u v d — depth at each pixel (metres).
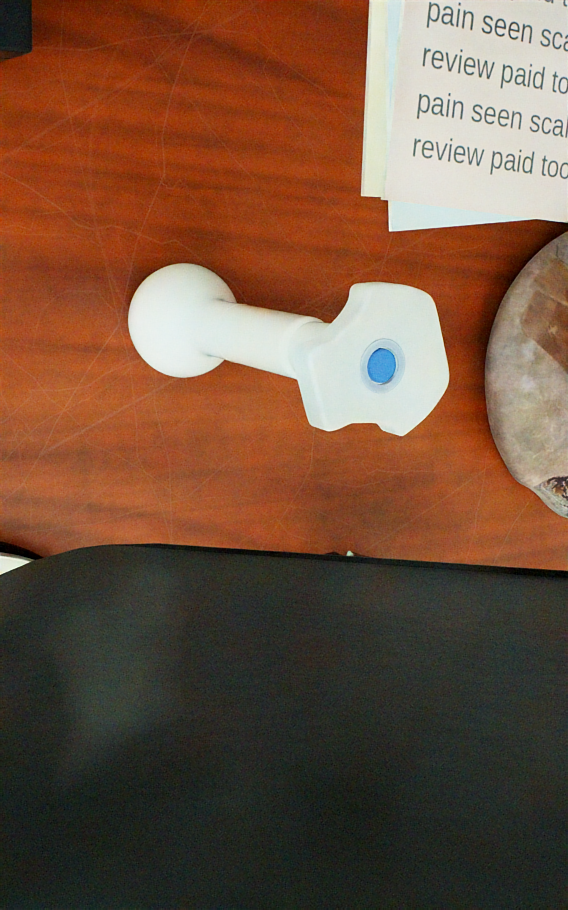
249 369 0.322
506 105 0.341
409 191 0.331
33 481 0.298
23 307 0.288
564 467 0.363
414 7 0.320
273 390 0.327
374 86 0.322
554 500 0.371
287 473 0.335
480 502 0.373
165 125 0.297
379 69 0.322
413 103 0.326
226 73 0.302
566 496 0.369
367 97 0.322
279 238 0.319
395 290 0.222
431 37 0.324
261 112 0.309
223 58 0.301
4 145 0.278
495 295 0.359
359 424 0.344
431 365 0.230
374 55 0.320
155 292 0.287
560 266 0.350
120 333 0.302
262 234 0.316
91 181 0.290
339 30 0.315
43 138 0.282
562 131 0.354
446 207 0.340
